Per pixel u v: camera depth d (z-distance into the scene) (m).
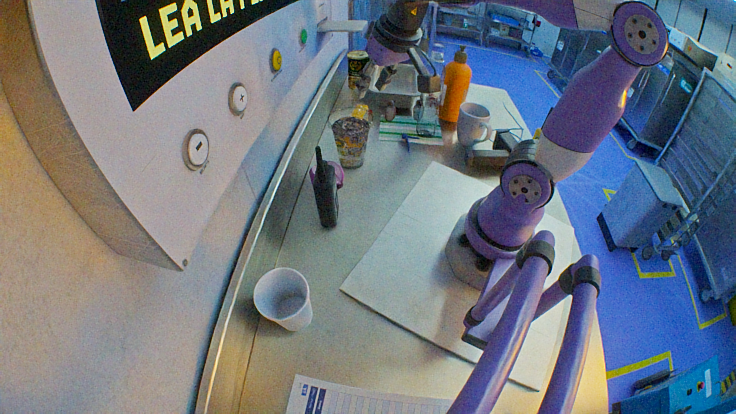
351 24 0.403
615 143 2.516
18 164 0.062
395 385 0.363
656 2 1.703
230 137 0.210
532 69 3.720
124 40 0.078
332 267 0.486
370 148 0.693
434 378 0.369
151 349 0.202
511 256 0.379
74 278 0.118
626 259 1.499
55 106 0.053
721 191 0.805
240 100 0.206
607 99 0.183
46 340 0.079
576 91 0.208
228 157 0.212
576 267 0.173
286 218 0.530
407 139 0.693
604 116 0.195
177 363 0.242
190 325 0.277
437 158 0.677
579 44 2.546
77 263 0.123
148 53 0.099
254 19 0.199
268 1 0.212
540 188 0.292
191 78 0.144
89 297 0.132
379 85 0.458
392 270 0.472
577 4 0.147
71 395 0.086
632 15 0.114
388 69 0.422
